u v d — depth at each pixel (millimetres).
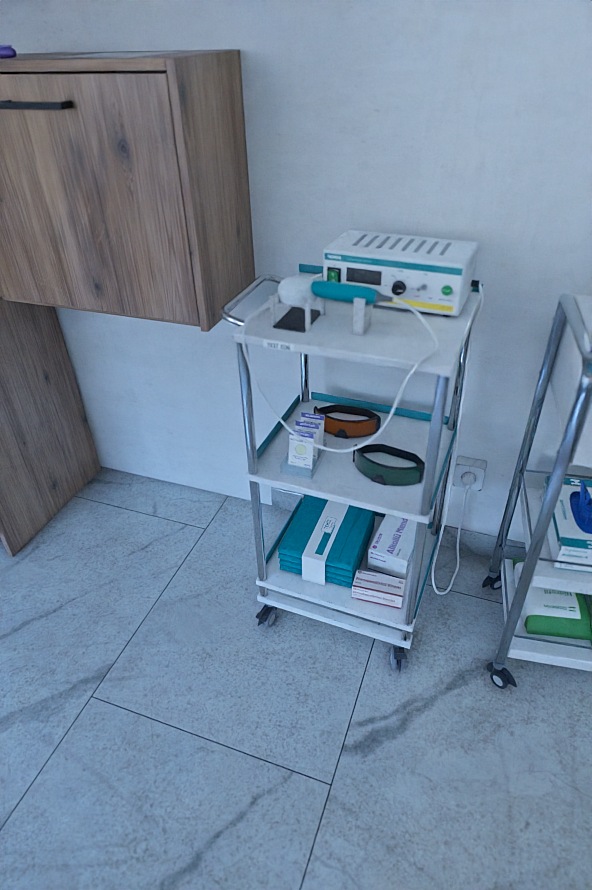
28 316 1644
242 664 1451
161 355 1719
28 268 1351
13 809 1199
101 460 2100
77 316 1746
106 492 1999
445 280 1044
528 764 1240
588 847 1114
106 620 1570
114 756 1278
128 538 1818
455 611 1561
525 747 1268
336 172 1253
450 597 1599
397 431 1372
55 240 1279
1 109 1144
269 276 1270
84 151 1133
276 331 1064
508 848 1117
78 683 1423
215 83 1116
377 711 1344
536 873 1083
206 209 1172
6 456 1664
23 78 1091
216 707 1363
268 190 1327
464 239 1240
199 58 1050
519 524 1617
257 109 1236
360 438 1354
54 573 1710
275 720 1333
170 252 1195
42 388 1748
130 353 1757
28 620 1578
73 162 1155
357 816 1169
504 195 1167
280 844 1133
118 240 1222
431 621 1538
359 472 1254
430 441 1036
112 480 2051
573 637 1302
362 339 1028
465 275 1034
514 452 1493
